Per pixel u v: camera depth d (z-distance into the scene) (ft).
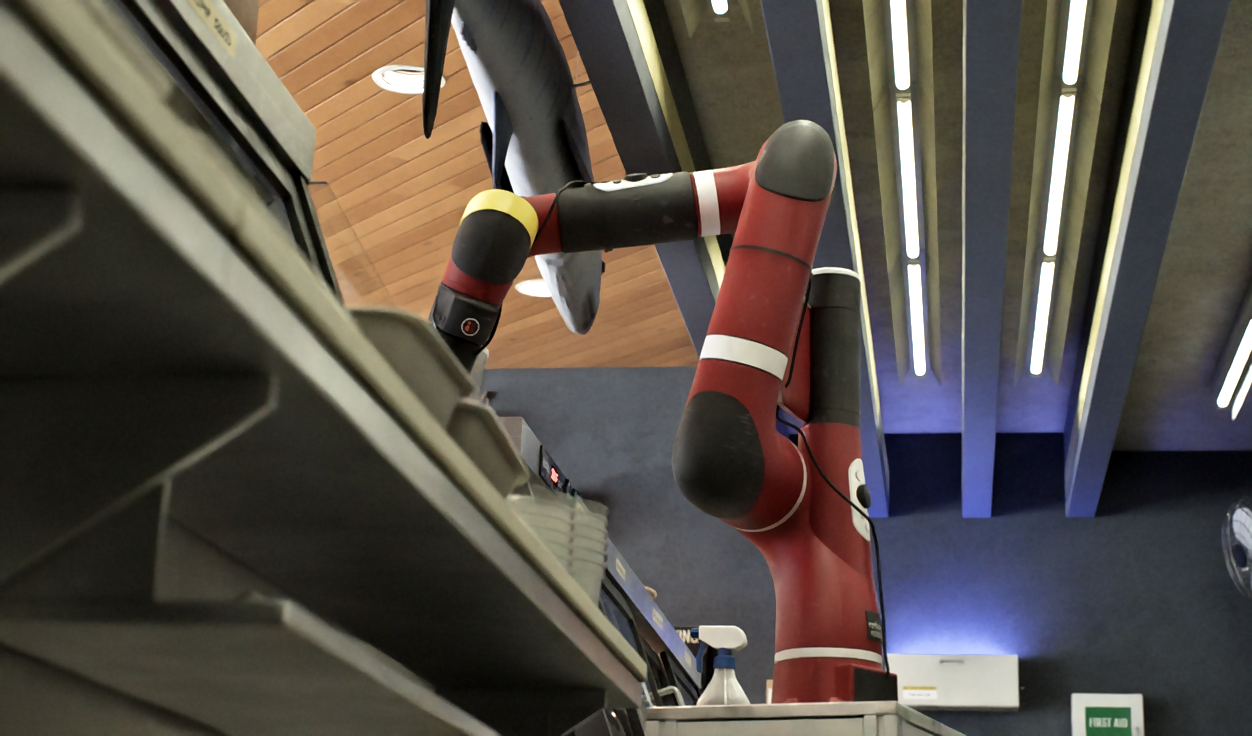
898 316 22.763
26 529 3.314
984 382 22.041
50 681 3.759
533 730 6.444
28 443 3.356
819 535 9.003
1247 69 16.739
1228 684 26.820
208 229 2.898
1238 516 25.757
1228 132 17.919
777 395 8.751
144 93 2.629
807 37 14.447
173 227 2.768
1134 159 16.806
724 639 10.916
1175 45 14.375
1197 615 27.125
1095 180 19.718
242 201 3.010
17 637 3.424
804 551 8.992
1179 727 26.759
